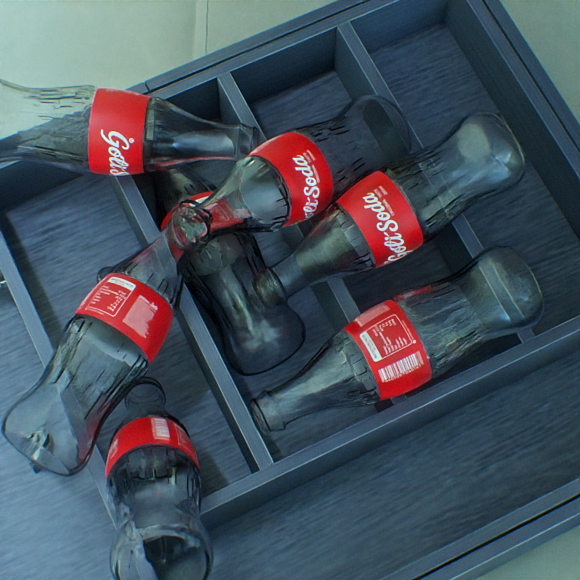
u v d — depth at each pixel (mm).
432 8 893
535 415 812
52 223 854
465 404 812
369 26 874
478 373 768
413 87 896
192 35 924
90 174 867
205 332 774
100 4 932
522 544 738
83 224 854
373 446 792
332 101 891
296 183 751
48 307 832
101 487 739
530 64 845
